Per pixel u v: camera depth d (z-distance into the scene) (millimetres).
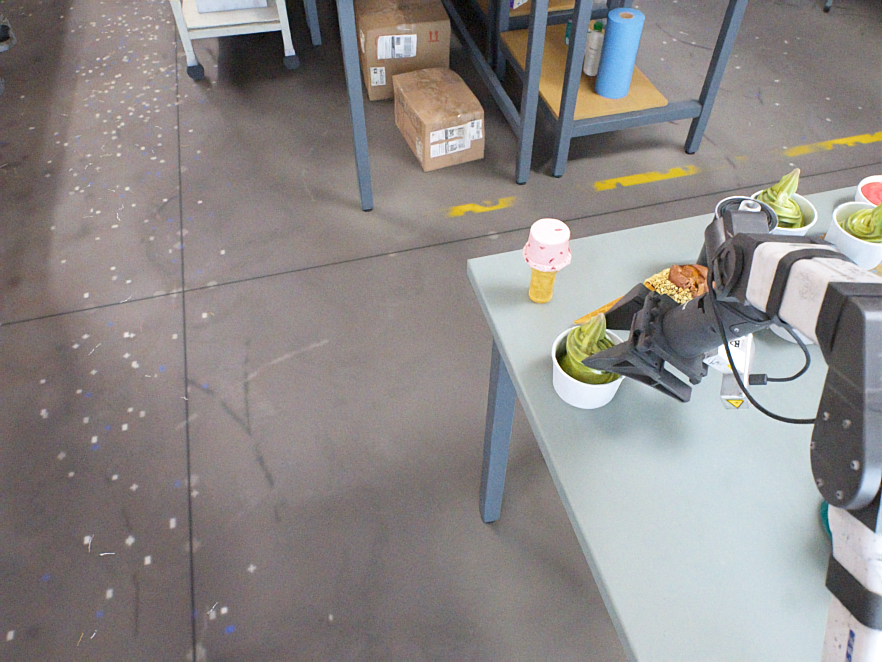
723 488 770
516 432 1754
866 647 404
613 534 736
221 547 1558
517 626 1442
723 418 831
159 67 2973
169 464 1699
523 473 1677
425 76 2527
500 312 947
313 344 1949
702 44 3081
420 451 1719
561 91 2413
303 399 1824
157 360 1914
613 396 853
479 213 2321
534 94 2153
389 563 1532
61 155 2553
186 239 2243
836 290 416
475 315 2018
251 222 2297
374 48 2623
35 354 1930
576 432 819
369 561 1535
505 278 990
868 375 384
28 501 1635
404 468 1688
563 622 1447
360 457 1709
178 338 1966
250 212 2331
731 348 751
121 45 3104
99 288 2099
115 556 1546
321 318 2013
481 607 1468
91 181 2448
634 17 2208
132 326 1997
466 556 1541
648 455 798
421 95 2443
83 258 2187
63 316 2024
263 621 1451
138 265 2164
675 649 659
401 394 1833
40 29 3210
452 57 3016
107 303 2057
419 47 2651
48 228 2283
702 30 3168
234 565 1531
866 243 949
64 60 3018
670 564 714
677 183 2423
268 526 1591
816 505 756
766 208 898
